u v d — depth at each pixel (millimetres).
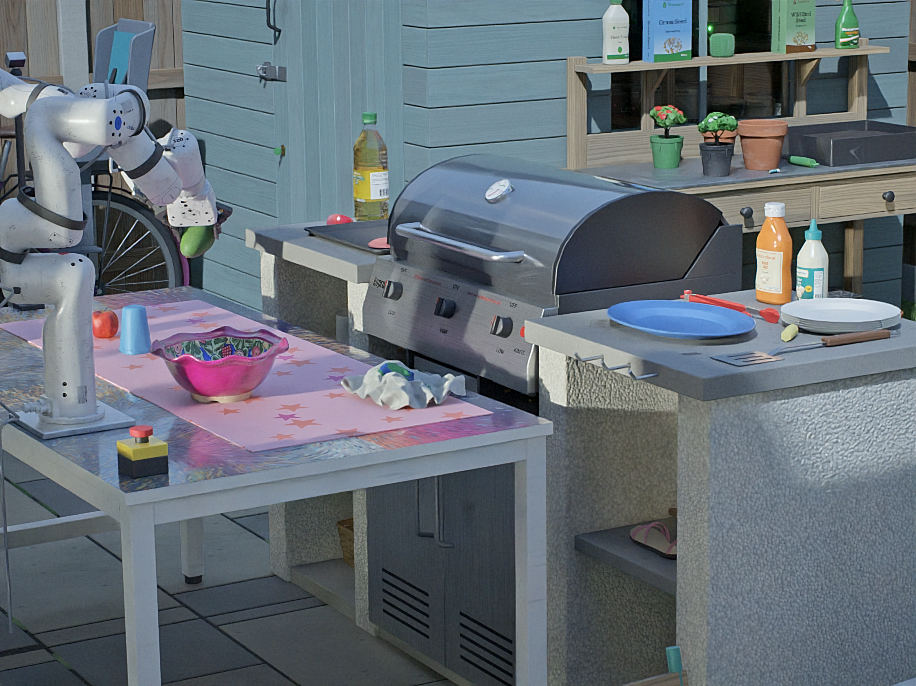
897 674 4352
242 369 4331
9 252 4135
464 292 4760
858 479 4211
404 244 5040
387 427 4183
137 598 3840
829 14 7329
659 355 4137
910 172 6952
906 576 4317
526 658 4302
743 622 4132
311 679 5036
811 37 7130
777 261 4554
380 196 5650
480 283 4771
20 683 5035
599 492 4511
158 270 8385
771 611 4161
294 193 7513
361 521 5290
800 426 4117
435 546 4940
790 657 4205
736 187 6607
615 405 4492
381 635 5291
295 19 7350
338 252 5252
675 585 4201
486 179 4922
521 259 4604
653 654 4655
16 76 4863
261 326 5095
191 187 4541
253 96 7712
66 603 5571
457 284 4790
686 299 4582
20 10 7944
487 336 4648
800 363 4065
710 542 4059
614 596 4577
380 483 4053
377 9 6847
